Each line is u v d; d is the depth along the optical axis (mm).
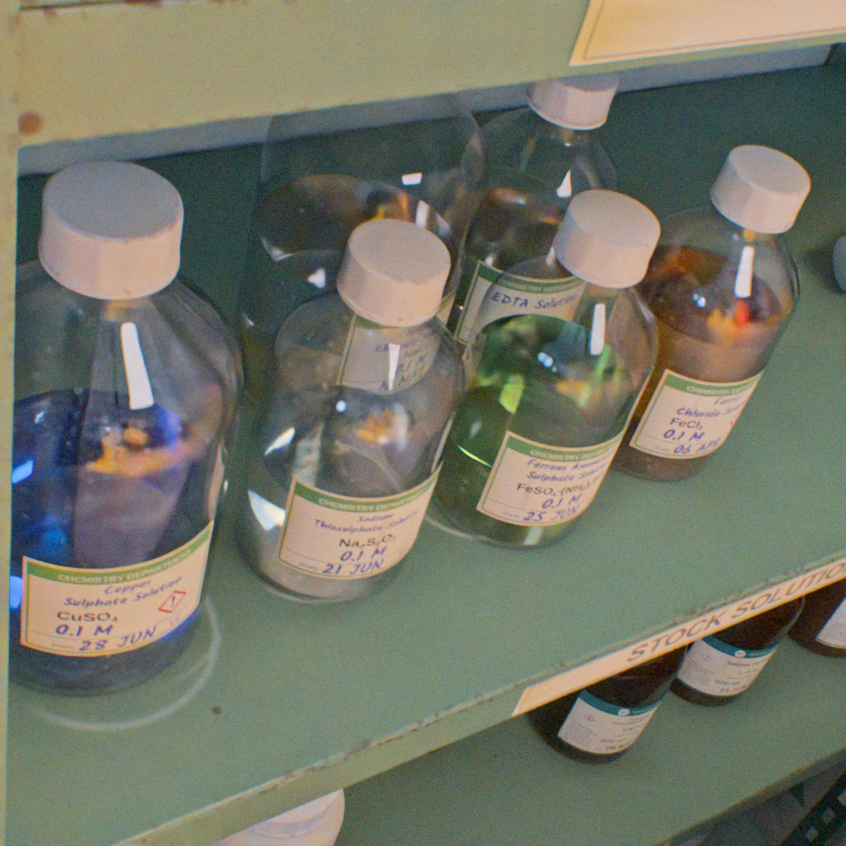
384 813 898
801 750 1012
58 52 237
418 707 553
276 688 544
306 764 523
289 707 539
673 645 639
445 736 572
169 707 527
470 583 605
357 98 281
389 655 568
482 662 576
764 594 655
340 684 552
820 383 766
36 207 721
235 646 554
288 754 524
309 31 262
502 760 947
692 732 1001
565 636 596
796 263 847
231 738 524
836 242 830
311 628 569
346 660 561
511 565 618
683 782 968
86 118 250
